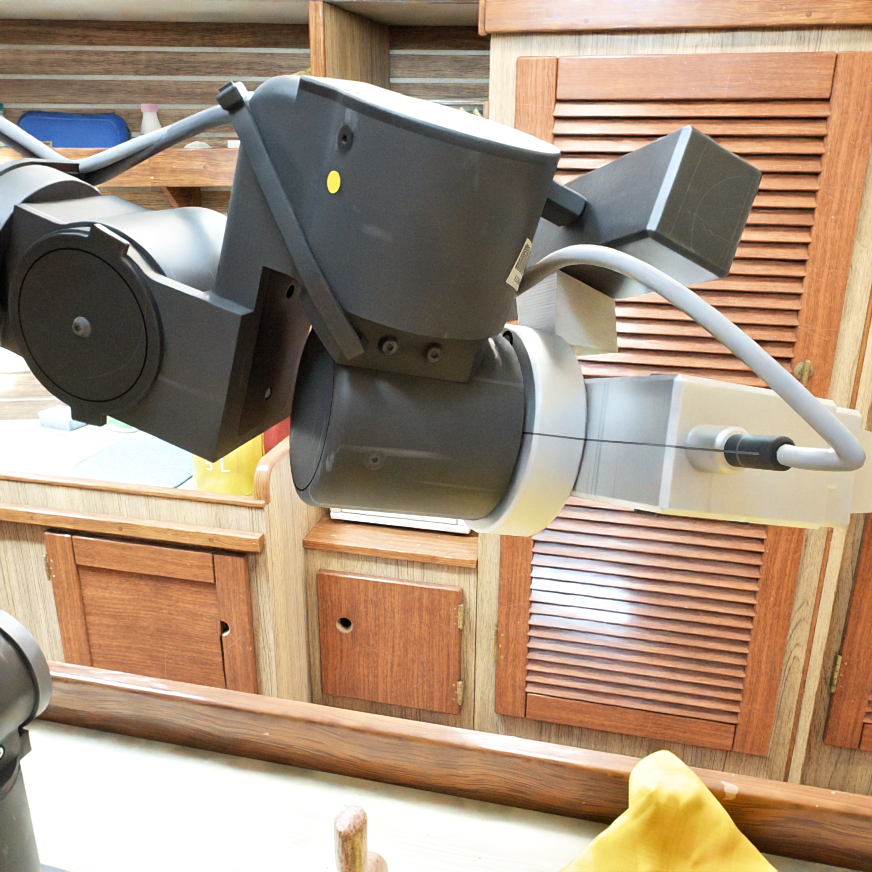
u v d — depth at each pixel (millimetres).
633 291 243
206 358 226
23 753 391
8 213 238
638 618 1555
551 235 253
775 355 1339
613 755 468
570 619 1593
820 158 1243
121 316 228
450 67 1974
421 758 486
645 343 1385
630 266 183
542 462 230
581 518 1510
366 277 199
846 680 1572
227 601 1557
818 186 1248
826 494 227
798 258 1285
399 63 1968
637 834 421
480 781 481
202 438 235
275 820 470
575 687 1628
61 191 252
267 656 1598
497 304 211
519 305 271
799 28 1202
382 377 216
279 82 203
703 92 1243
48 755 518
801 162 1247
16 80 1892
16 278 236
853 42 1192
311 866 440
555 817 472
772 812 441
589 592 1557
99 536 1594
